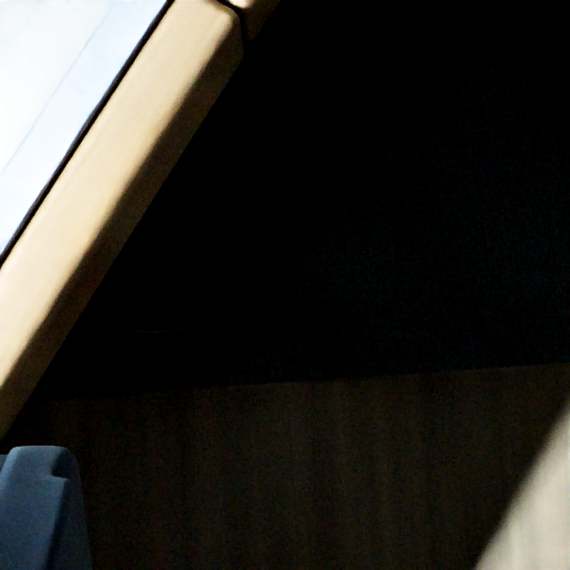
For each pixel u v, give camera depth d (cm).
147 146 40.8
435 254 131.8
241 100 124.5
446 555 55.4
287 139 121.5
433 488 55.9
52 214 40.4
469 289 131.1
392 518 55.7
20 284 40.0
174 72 41.1
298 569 55.4
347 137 134.0
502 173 133.1
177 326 106.8
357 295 131.2
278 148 126.2
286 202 131.7
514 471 56.0
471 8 136.2
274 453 56.2
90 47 41.3
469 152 133.6
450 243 132.0
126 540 55.7
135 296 130.9
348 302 131.1
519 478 55.9
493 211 132.5
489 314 130.7
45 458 18.6
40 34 41.3
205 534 55.7
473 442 56.2
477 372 56.7
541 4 136.2
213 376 130.0
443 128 134.0
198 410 56.6
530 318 130.6
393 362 130.0
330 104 134.6
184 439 56.4
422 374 56.8
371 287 131.3
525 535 55.5
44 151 40.7
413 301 131.0
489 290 131.1
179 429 56.5
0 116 40.9
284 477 56.1
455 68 135.1
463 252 131.8
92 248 40.4
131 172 40.6
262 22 44.1
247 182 132.8
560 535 55.5
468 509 55.7
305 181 117.6
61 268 40.1
